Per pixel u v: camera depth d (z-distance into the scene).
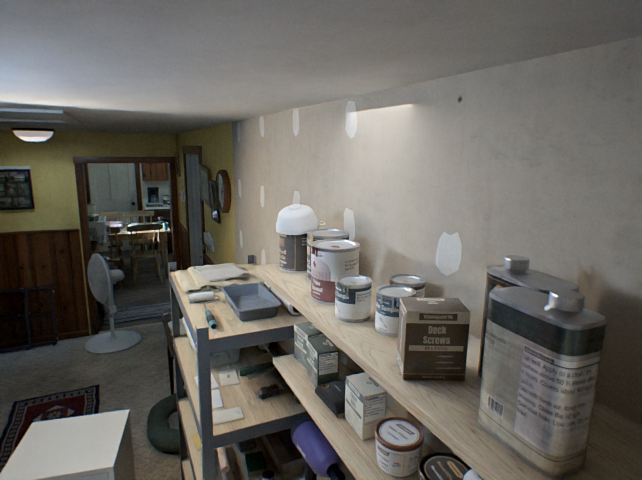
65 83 0.966
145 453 2.850
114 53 0.648
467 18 0.453
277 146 1.703
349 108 1.157
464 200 0.794
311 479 1.324
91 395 3.486
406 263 0.973
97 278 4.151
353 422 0.991
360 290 0.836
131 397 3.485
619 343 0.558
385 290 0.815
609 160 0.553
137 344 4.422
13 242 4.169
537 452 0.455
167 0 0.410
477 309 0.783
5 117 2.156
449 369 0.632
